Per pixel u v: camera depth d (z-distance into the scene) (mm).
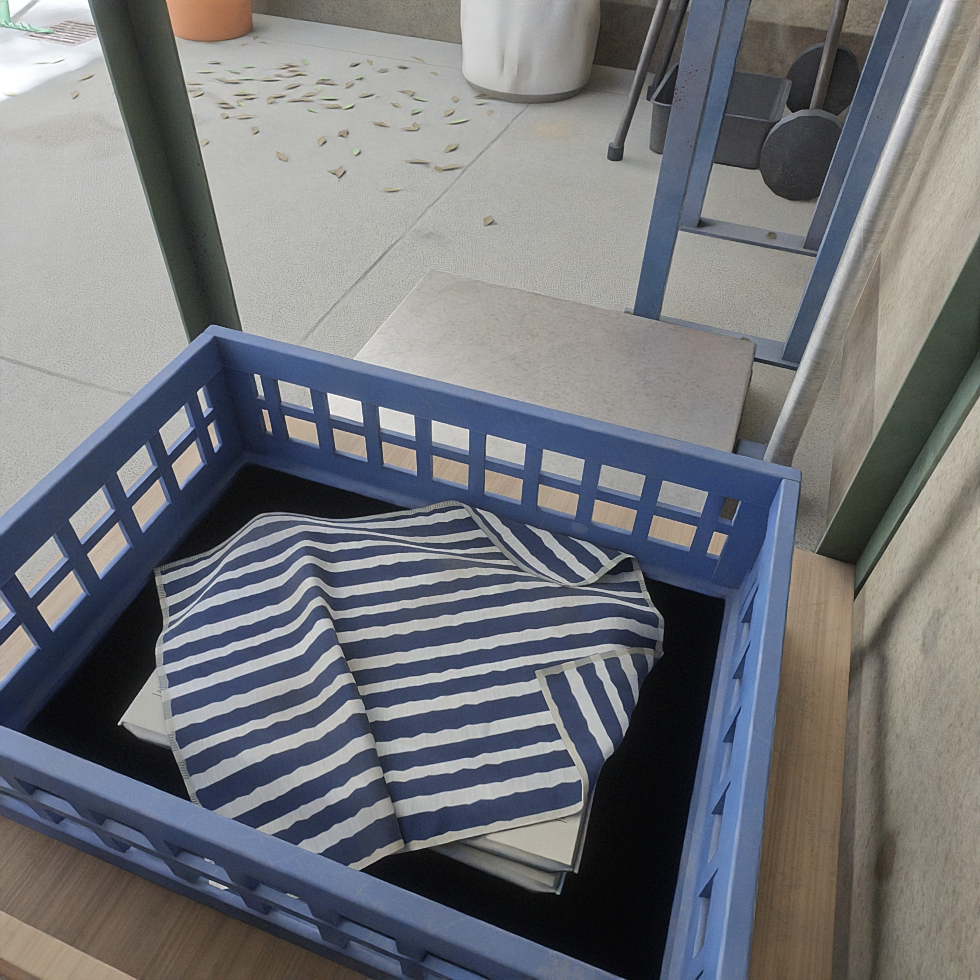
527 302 1170
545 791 451
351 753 454
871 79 1244
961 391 491
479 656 514
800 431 913
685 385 1038
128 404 525
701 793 479
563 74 1924
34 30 2198
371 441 613
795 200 1613
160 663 504
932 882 416
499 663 510
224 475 657
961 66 962
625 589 584
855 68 1818
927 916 410
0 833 463
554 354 1079
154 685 494
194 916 435
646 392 1025
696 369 1064
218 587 546
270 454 672
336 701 476
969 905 372
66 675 524
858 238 744
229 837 329
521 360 1067
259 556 566
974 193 732
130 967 416
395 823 434
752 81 1845
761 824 340
